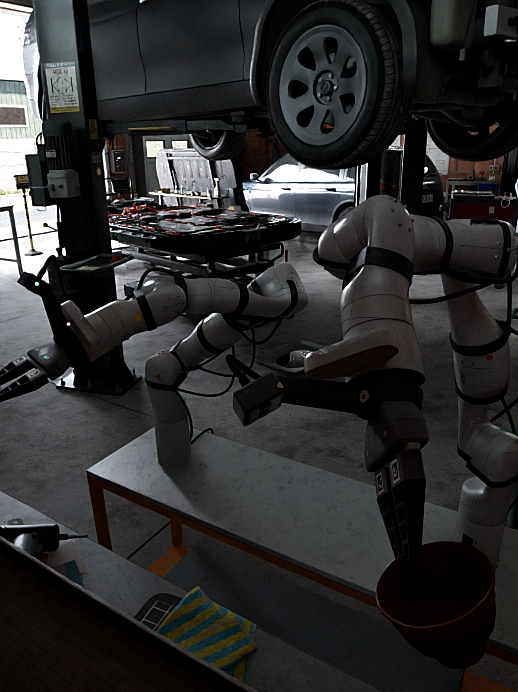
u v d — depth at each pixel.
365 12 2.272
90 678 0.152
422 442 0.425
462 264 0.690
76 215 3.286
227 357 0.508
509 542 1.165
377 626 1.412
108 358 3.556
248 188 9.425
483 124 3.656
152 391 1.399
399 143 11.004
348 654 1.334
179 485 1.391
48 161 2.960
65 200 3.048
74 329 0.857
